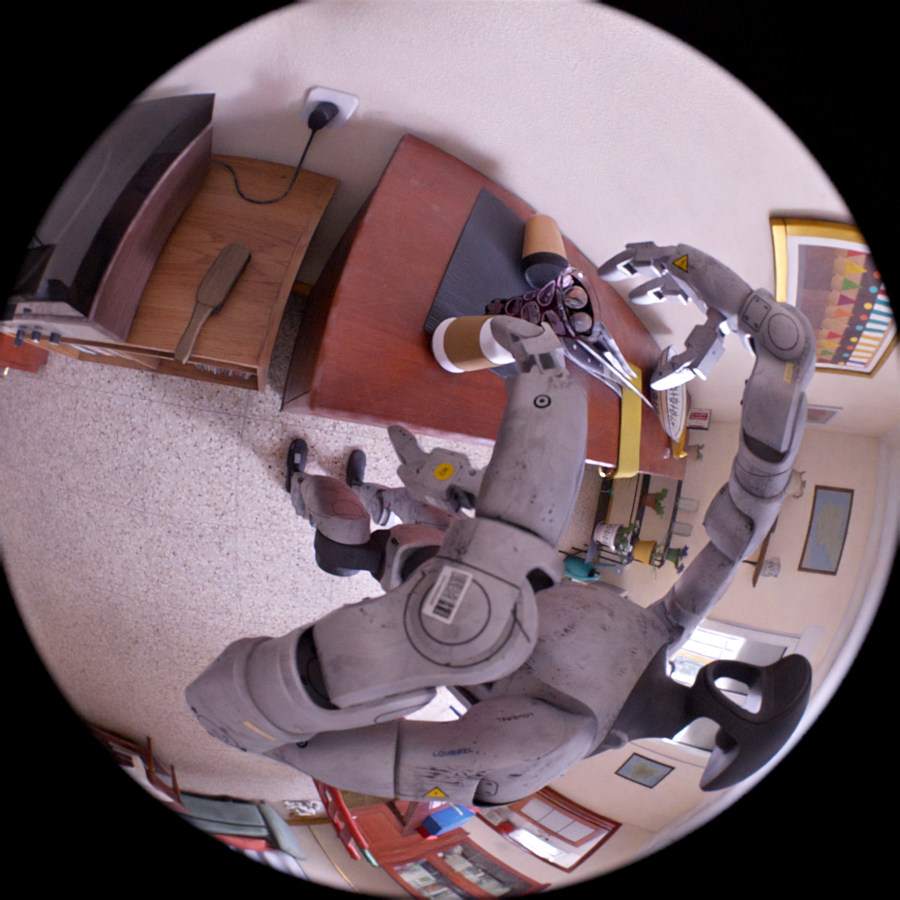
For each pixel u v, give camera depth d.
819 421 0.736
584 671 0.155
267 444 0.957
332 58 0.118
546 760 0.093
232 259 0.309
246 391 0.898
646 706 0.133
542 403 0.132
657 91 0.097
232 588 0.869
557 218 0.475
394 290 0.317
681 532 1.752
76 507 0.437
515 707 0.137
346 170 0.394
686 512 1.751
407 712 0.087
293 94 0.175
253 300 0.368
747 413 0.128
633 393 0.700
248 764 0.696
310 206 0.388
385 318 0.314
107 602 0.476
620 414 0.657
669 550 1.686
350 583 1.163
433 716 1.495
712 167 0.174
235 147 0.255
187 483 0.780
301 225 0.388
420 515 0.636
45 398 0.303
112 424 0.572
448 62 0.150
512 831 1.310
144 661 0.529
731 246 0.315
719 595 0.193
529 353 0.164
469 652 0.086
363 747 0.099
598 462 0.603
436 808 0.581
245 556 0.909
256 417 0.927
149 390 0.668
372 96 0.215
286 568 1.005
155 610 0.640
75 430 0.445
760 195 0.149
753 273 0.337
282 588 0.992
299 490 0.697
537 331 0.178
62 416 0.389
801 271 0.204
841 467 0.618
